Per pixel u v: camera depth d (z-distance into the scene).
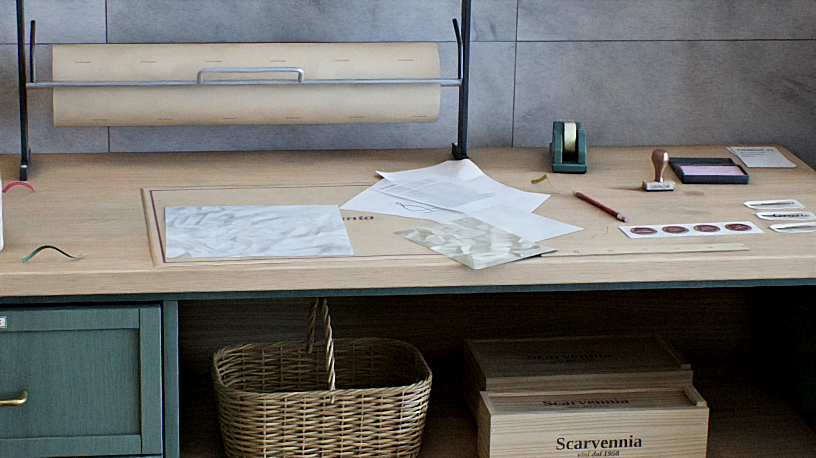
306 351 3.258
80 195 3.101
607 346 3.378
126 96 3.164
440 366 3.550
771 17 3.470
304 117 3.233
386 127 3.429
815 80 3.514
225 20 3.337
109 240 2.871
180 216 2.994
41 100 3.332
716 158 3.384
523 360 3.302
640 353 3.348
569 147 3.302
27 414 2.791
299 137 3.412
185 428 3.246
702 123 3.507
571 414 3.064
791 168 3.361
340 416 3.058
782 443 3.239
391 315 3.510
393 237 2.914
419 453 3.166
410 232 2.940
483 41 3.411
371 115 3.245
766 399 3.430
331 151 3.405
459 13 3.389
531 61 3.431
